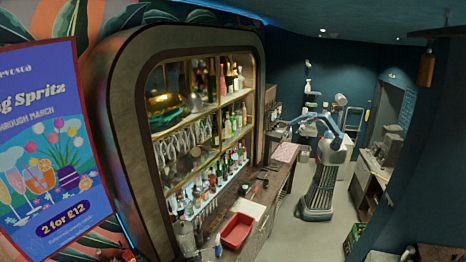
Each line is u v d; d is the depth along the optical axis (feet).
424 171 3.190
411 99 7.268
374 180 7.909
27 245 2.205
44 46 1.939
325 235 8.096
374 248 4.405
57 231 2.711
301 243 7.904
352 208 9.371
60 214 2.730
